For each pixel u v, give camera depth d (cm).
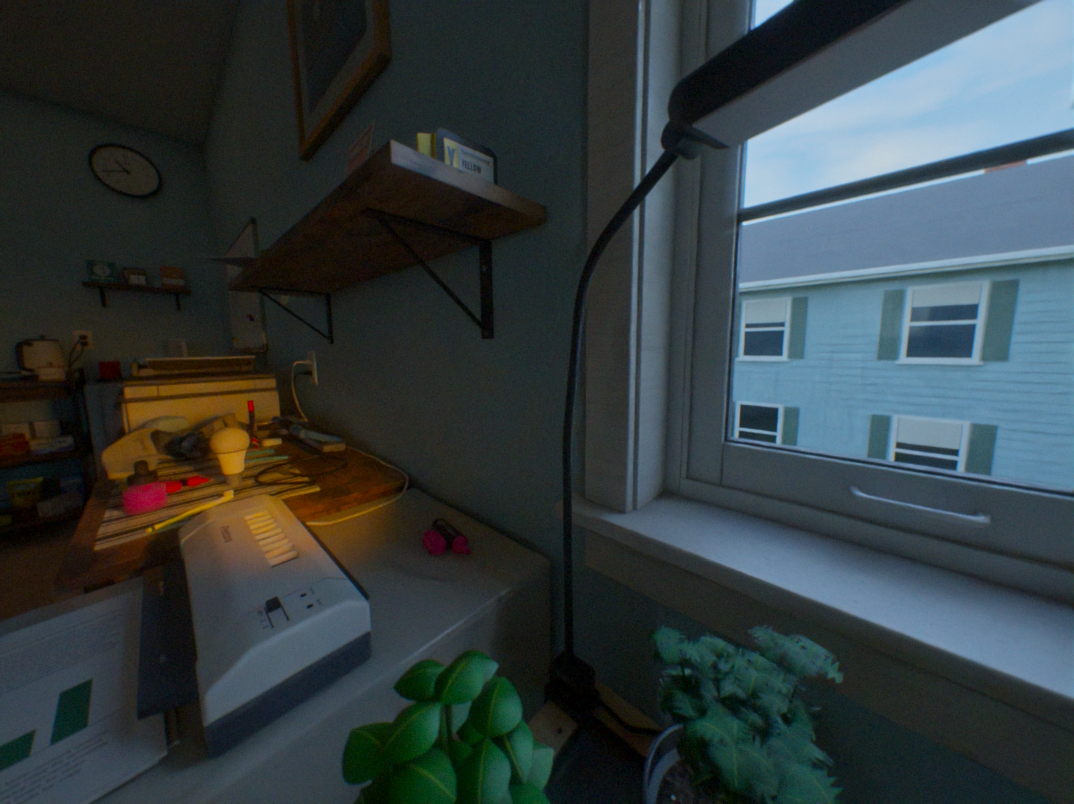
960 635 23.7
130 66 179.2
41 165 202.8
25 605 142.8
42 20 154.4
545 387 49.8
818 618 26.9
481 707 15.8
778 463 39.4
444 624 38.0
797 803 15.8
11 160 195.8
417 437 76.5
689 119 18.4
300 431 85.4
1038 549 28.1
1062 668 21.3
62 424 214.3
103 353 223.7
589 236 40.9
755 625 32.8
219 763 25.6
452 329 63.9
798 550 33.5
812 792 17.6
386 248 58.0
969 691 24.2
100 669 32.4
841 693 28.9
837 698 30.3
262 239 156.0
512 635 44.7
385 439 87.8
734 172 39.7
